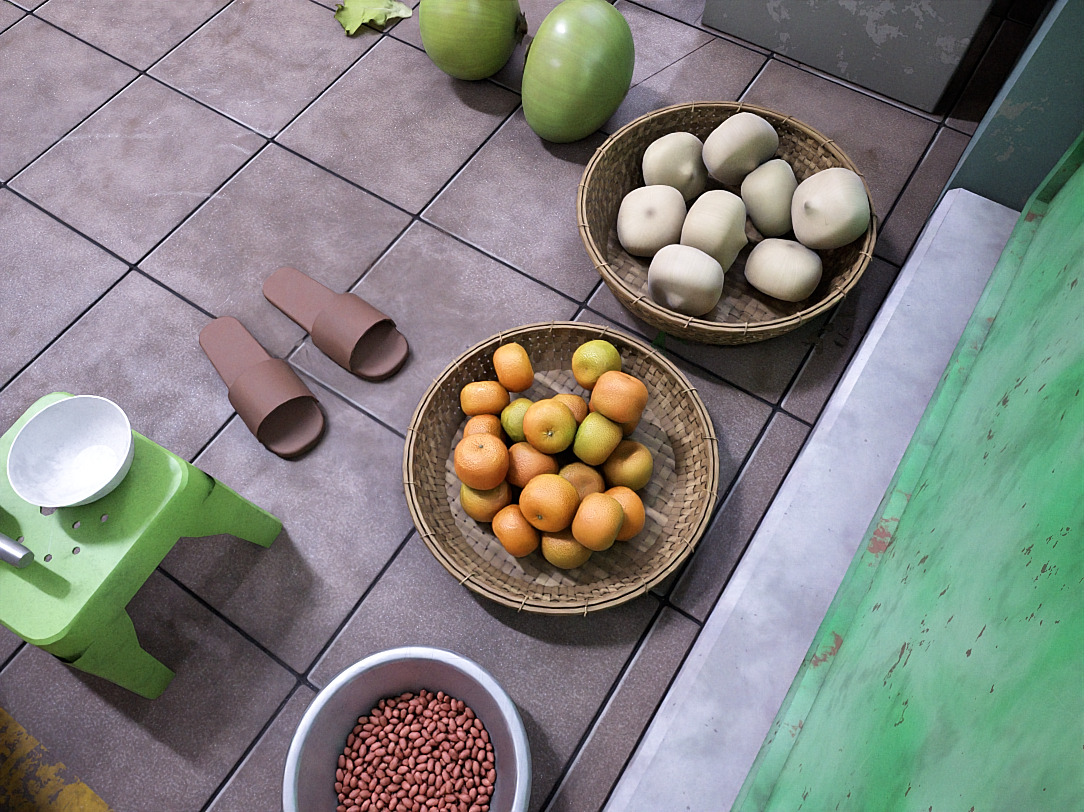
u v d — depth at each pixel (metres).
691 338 0.994
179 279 1.116
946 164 1.176
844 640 0.704
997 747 0.336
